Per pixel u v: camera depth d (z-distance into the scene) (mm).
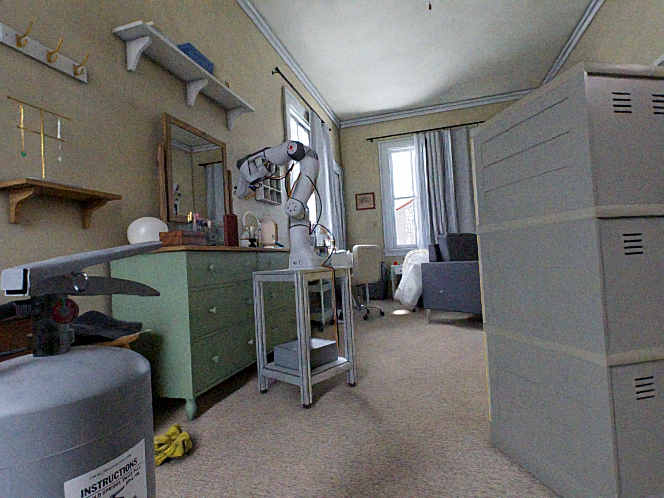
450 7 3648
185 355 1668
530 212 1088
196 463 1311
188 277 1680
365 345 2929
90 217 1707
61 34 1659
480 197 1323
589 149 888
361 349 2808
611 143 915
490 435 1389
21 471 326
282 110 4105
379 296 5931
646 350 900
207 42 2771
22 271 381
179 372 1677
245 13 3396
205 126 2678
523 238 1121
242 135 3196
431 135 5933
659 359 920
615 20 3350
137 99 2068
